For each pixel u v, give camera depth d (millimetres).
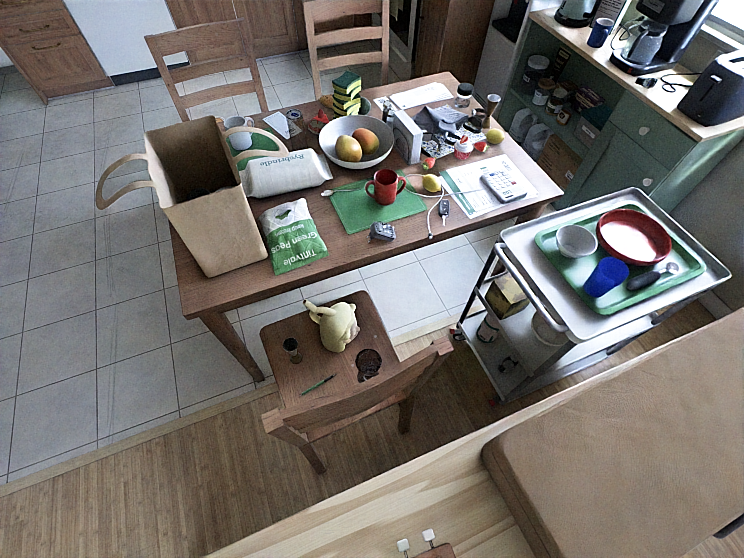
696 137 1423
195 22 2760
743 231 1673
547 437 625
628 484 588
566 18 1831
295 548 634
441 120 1457
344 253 1157
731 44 1485
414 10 2455
